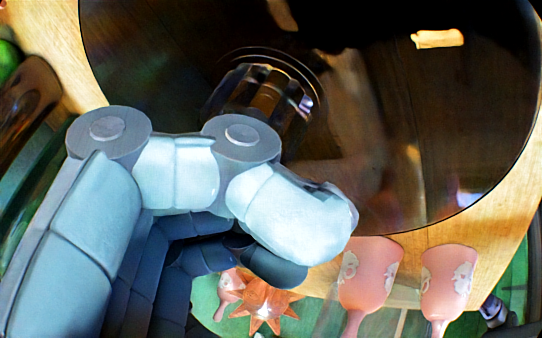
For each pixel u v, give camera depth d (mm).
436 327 182
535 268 430
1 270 254
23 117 303
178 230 85
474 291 263
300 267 91
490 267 208
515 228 153
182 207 51
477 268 219
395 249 231
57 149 358
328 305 1158
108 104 227
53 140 351
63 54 188
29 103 309
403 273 283
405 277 291
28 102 308
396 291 338
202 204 51
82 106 249
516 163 115
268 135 54
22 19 160
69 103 256
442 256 205
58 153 360
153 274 74
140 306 65
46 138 341
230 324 663
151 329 76
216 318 483
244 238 98
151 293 72
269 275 91
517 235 157
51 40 177
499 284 966
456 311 176
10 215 283
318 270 363
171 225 84
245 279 427
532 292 403
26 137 310
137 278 68
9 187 284
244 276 428
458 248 198
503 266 198
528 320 367
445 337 977
